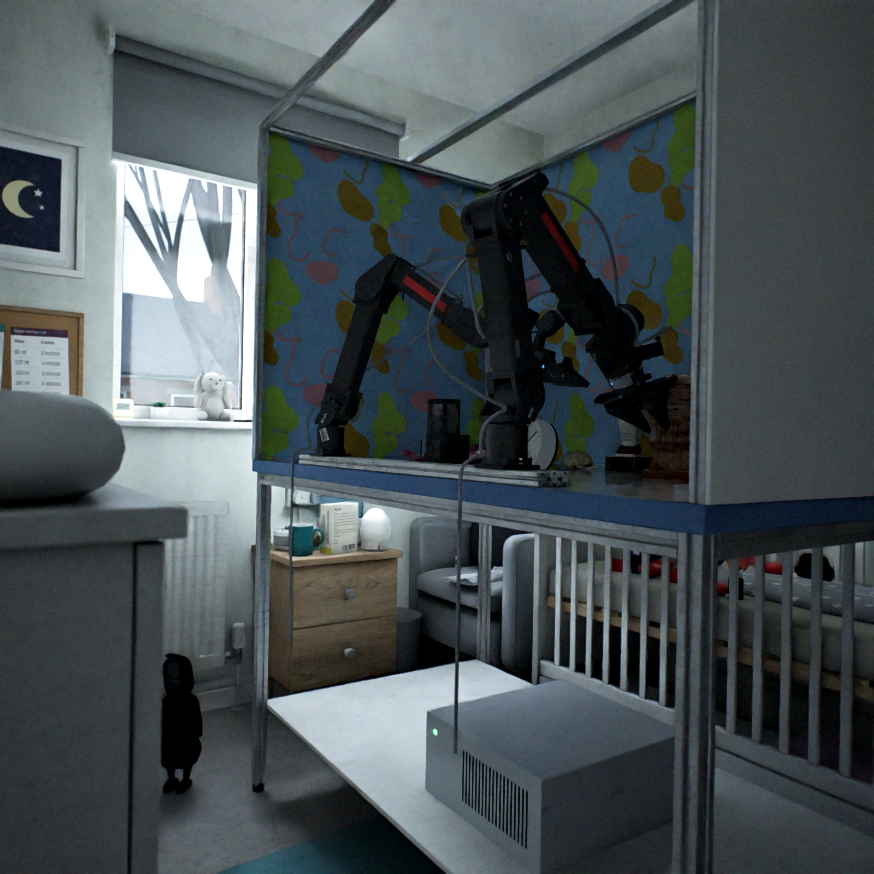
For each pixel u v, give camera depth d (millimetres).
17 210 2071
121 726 464
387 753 1580
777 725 2199
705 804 748
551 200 2077
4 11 2057
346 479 1404
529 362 1047
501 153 3116
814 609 1527
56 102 2135
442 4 2292
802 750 1825
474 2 2278
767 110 767
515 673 2332
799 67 801
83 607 451
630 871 1162
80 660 450
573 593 2117
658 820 1296
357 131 2697
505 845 1210
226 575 2365
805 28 807
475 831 1272
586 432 1943
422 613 2716
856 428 878
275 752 2085
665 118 1739
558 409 2037
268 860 1536
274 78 2523
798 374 805
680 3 1333
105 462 497
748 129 748
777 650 1618
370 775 1475
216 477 2418
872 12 891
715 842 1251
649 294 1771
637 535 814
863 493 889
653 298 1760
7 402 437
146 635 474
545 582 2237
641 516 789
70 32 2155
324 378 1985
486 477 1045
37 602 436
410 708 1847
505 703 1469
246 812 1749
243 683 2464
